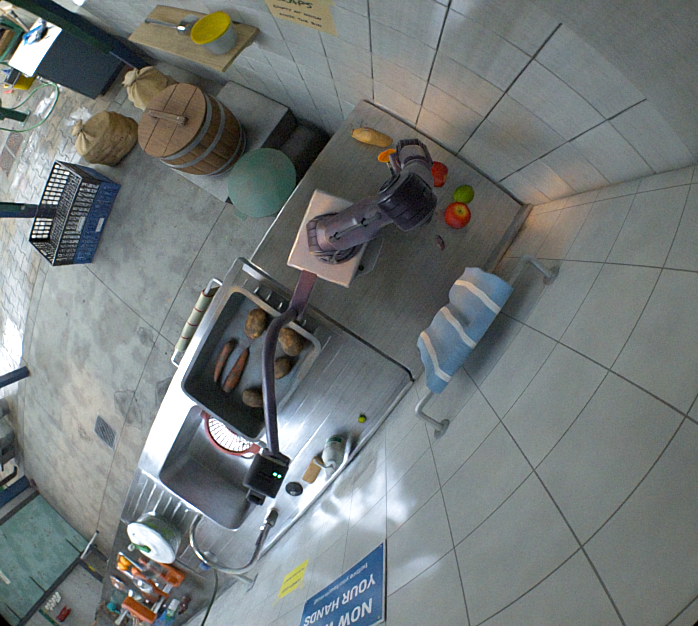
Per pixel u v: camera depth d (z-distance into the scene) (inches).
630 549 6.49
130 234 81.17
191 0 28.30
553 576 8.64
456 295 34.10
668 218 13.20
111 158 73.20
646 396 10.29
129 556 56.06
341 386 45.50
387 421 41.66
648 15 6.09
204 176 68.45
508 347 25.40
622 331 13.92
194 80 74.15
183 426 49.67
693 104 8.30
